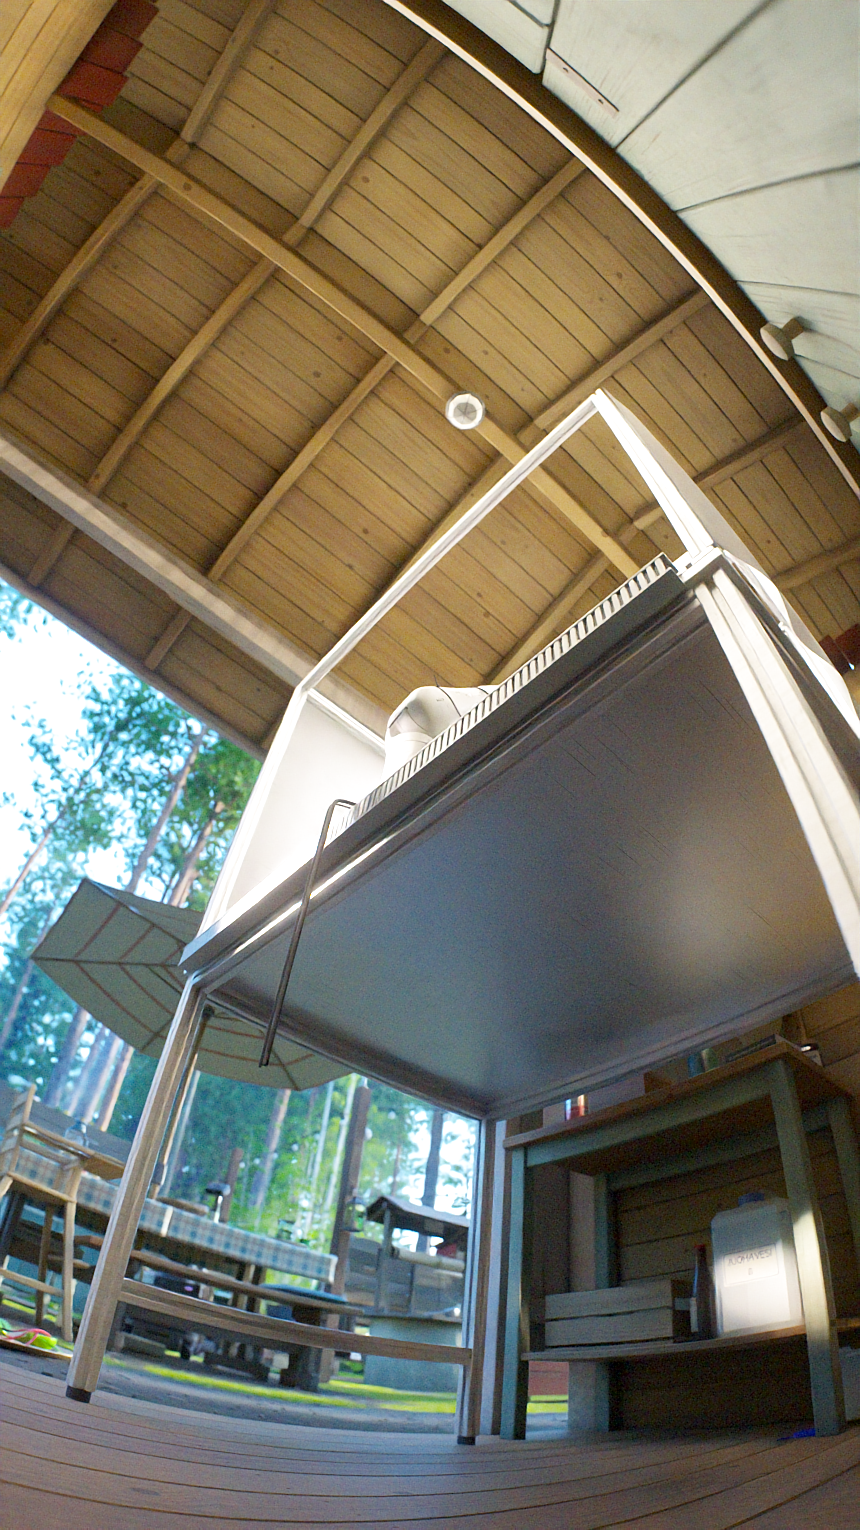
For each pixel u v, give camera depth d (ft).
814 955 3.600
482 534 7.972
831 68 0.471
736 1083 4.356
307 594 7.923
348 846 3.174
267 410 6.954
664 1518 1.249
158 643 7.614
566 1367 10.242
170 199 5.690
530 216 5.305
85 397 6.480
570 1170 5.923
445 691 4.023
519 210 5.450
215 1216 12.067
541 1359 3.948
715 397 6.457
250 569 7.679
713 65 0.662
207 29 4.263
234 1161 21.488
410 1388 13.348
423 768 2.822
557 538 8.137
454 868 3.293
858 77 0.449
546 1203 5.988
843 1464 1.547
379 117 4.772
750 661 1.837
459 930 3.622
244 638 7.352
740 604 1.971
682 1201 5.278
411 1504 1.486
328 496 7.487
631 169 1.464
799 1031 5.395
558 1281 5.464
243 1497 1.280
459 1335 14.783
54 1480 0.955
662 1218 5.309
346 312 5.343
